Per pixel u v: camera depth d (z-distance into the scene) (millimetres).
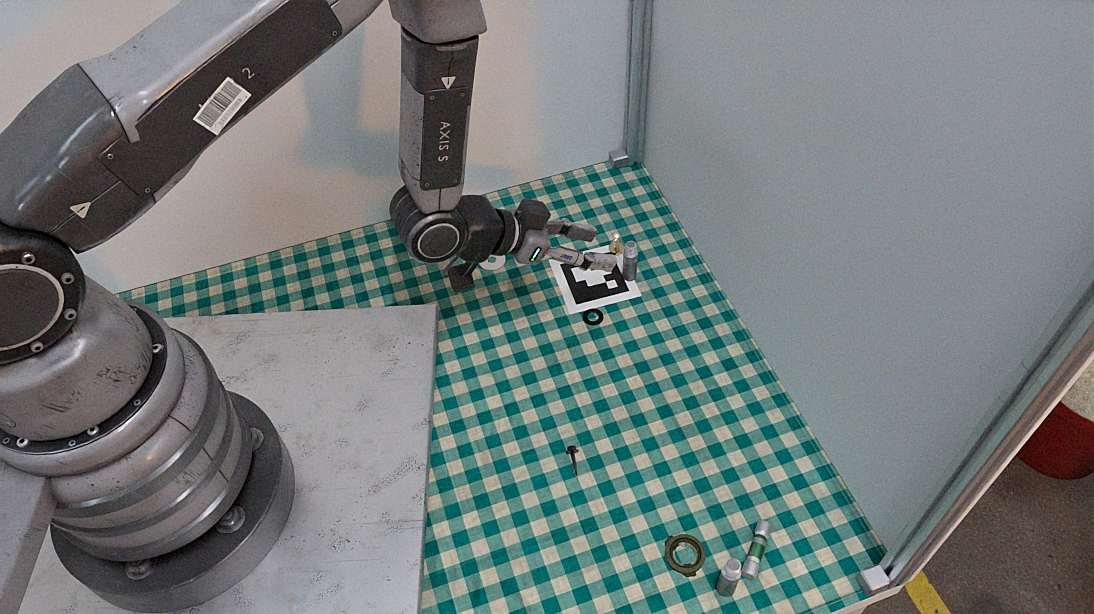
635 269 944
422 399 848
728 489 792
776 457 811
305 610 719
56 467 577
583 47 939
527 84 951
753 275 855
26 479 589
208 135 533
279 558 749
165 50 507
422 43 625
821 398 787
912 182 568
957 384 584
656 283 953
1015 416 505
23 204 481
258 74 533
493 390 871
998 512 1645
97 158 490
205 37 505
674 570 745
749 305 885
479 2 625
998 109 476
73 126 484
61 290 514
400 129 711
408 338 897
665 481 800
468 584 744
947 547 1605
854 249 661
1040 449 1643
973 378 565
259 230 976
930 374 611
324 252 1002
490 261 984
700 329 911
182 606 717
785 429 830
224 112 533
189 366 653
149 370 610
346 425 833
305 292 964
